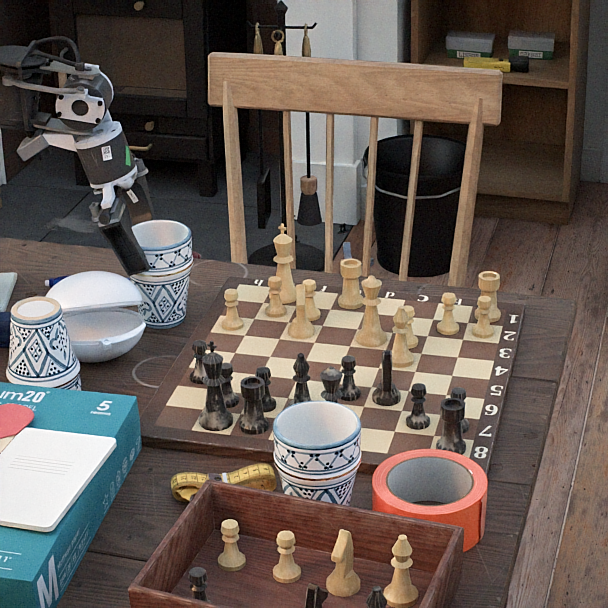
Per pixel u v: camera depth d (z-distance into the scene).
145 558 1.300
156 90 4.034
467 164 2.065
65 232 3.689
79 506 1.281
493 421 1.468
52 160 4.128
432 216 3.340
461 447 1.414
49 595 1.217
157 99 3.734
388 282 1.777
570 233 3.630
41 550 1.212
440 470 1.353
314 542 1.291
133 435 1.429
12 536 1.230
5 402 1.426
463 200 2.081
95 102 1.557
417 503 1.369
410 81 2.048
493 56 3.655
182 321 1.693
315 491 1.286
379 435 1.450
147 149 3.791
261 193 3.376
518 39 3.624
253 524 1.306
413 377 1.549
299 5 3.473
